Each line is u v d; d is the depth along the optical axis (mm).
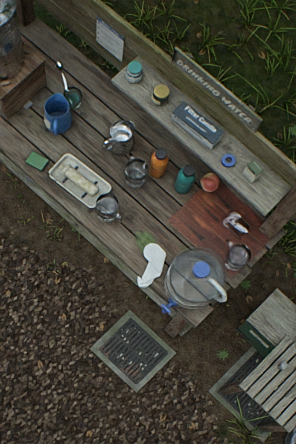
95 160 3274
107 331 4000
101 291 4022
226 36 4178
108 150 3279
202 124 2797
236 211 3248
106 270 4034
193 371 3980
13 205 4071
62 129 3230
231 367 3981
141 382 3972
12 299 4018
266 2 4202
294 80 4150
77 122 3292
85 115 3296
